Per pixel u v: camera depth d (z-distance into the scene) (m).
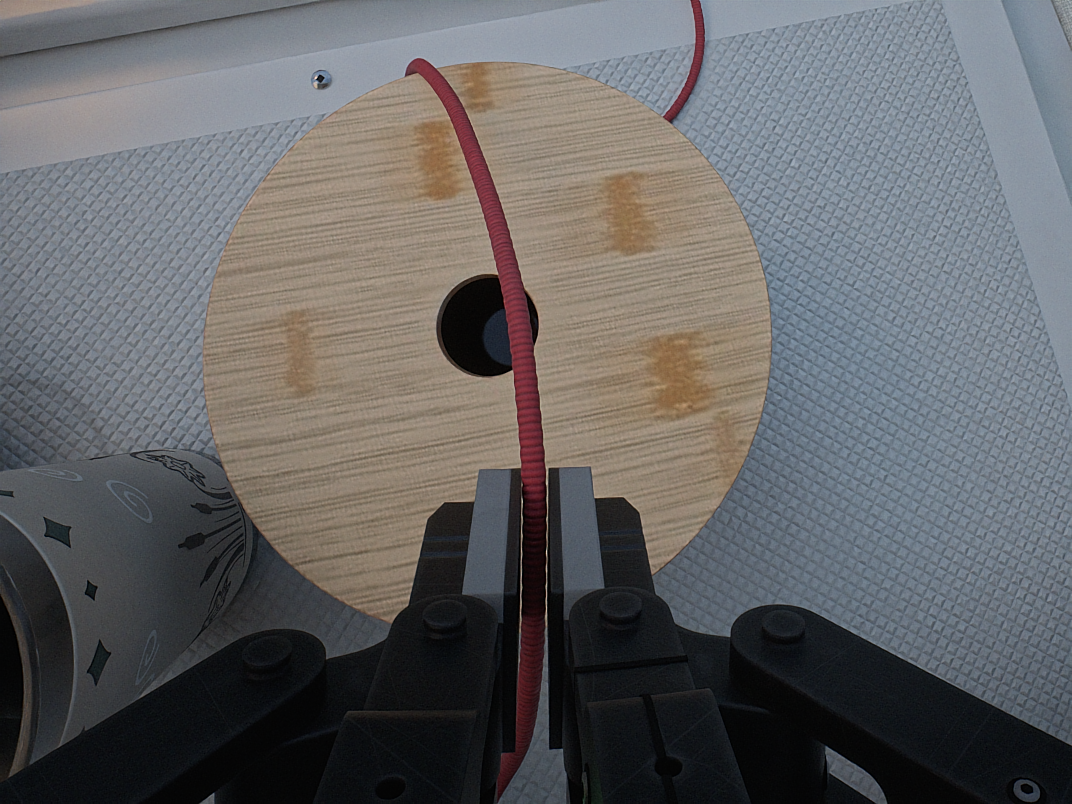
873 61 0.389
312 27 0.397
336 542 0.207
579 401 0.228
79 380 0.296
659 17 0.380
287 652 0.092
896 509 0.330
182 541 0.223
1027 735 0.086
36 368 0.294
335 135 0.239
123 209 0.317
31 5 0.349
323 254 0.228
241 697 0.087
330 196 0.233
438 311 0.229
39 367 0.295
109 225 0.314
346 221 0.232
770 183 0.364
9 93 0.363
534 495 0.138
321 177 0.235
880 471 0.333
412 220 0.235
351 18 0.401
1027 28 0.459
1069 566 0.333
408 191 0.238
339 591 0.203
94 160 0.321
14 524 0.162
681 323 0.239
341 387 0.219
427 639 0.099
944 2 0.406
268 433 0.212
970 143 0.384
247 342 0.218
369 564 0.206
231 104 0.338
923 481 0.335
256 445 0.211
